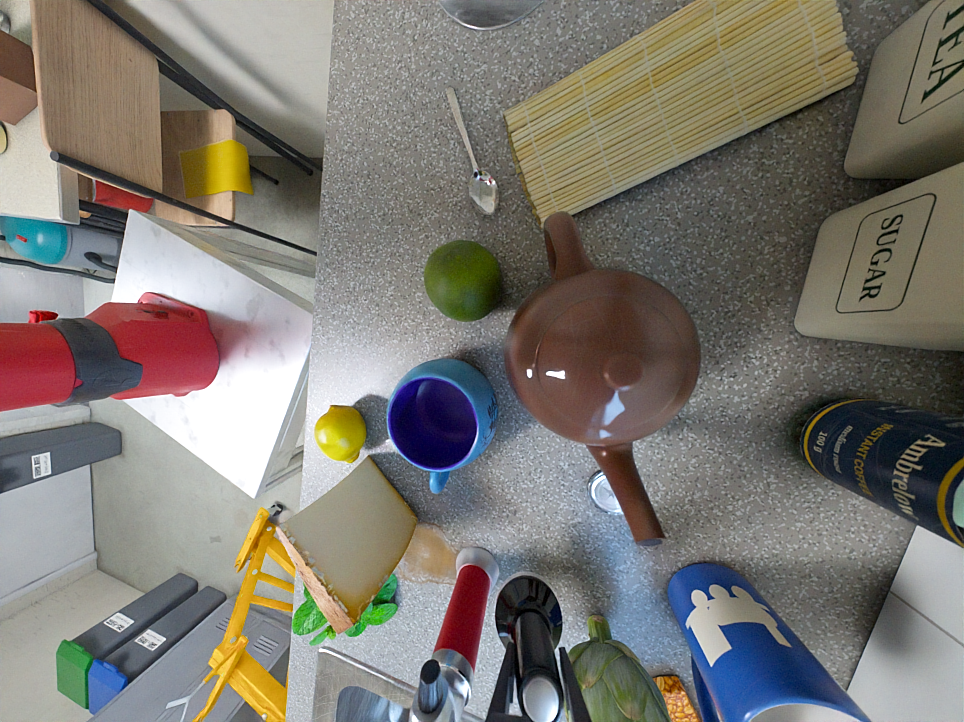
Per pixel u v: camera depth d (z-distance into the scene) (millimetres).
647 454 241
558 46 225
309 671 366
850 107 188
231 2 639
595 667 207
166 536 1833
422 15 247
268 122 1078
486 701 306
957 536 129
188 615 1602
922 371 194
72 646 1381
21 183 662
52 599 1839
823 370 207
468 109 246
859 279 167
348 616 194
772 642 174
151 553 1890
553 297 155
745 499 227
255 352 436
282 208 1363
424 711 158
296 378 423
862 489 167
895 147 164
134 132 656
